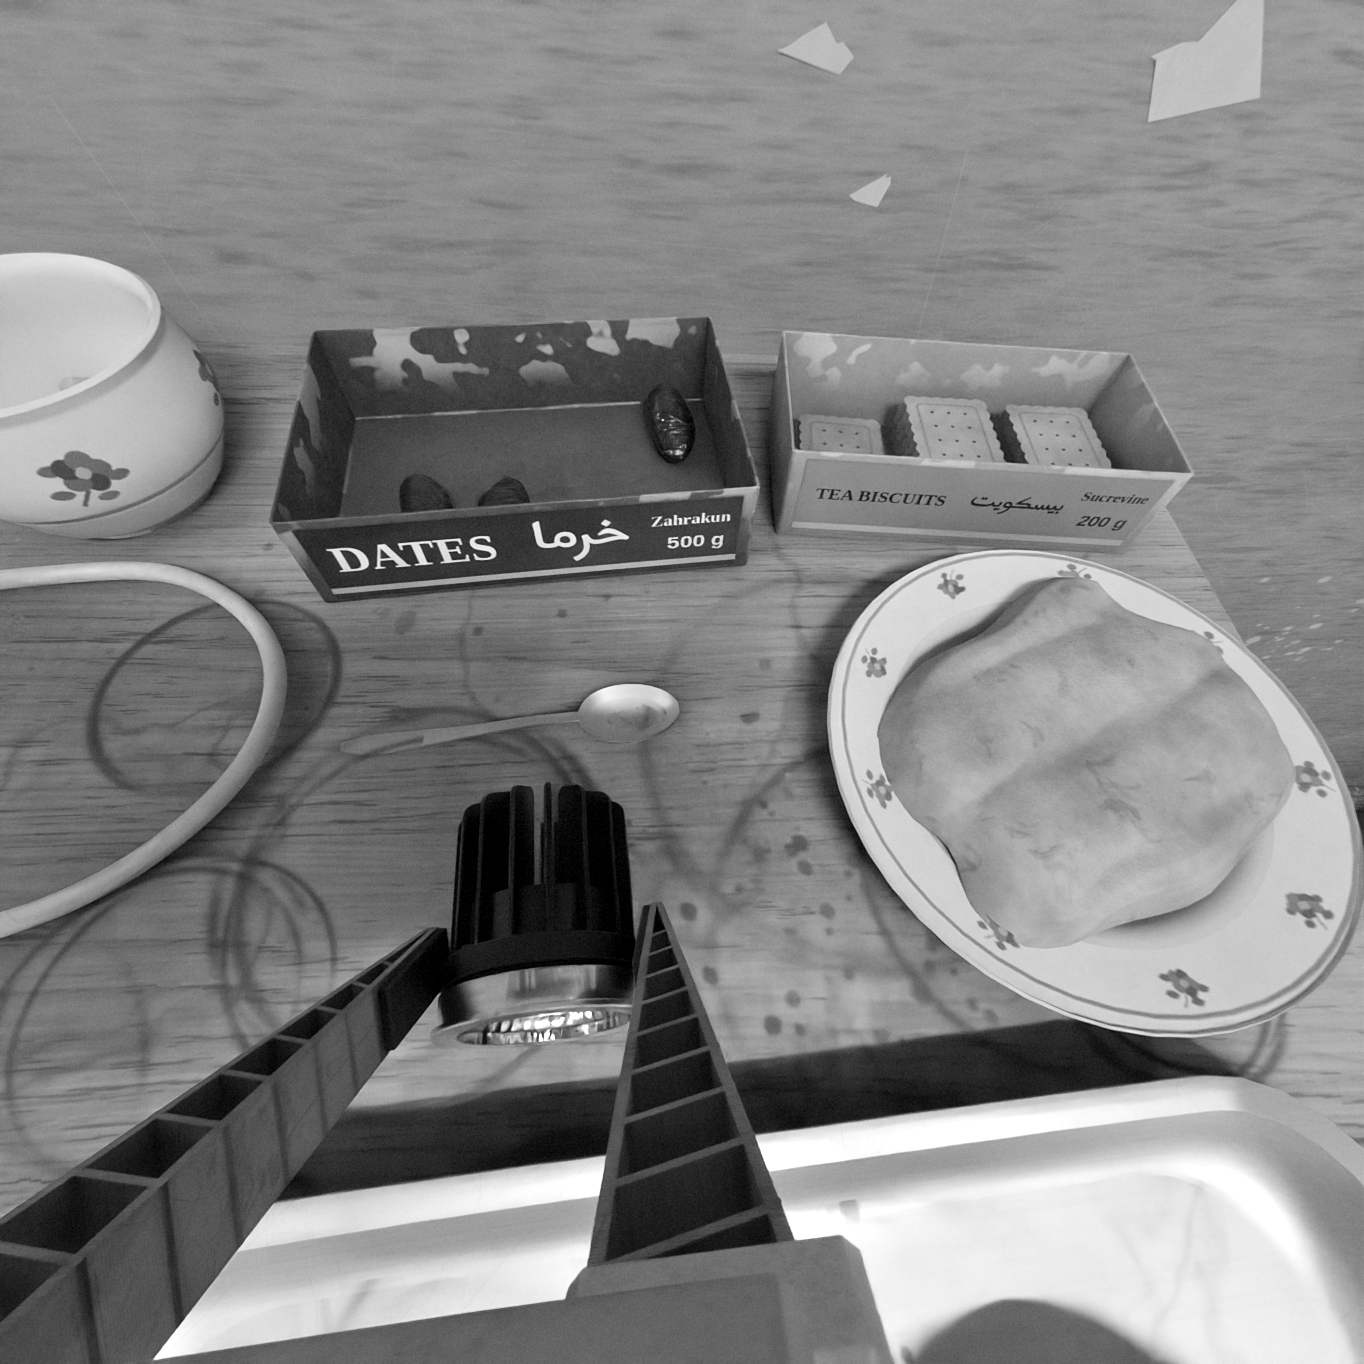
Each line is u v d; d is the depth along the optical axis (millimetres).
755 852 200
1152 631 215
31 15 220
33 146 250
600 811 166
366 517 207
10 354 244
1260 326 338
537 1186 140
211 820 196
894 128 257
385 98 242
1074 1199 159
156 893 184
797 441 291
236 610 224
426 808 201
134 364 206
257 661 224
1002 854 176
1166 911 183
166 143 250
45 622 227
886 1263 151
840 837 204
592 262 293
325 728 213
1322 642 613
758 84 244
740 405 308
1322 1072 178
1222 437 398
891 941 189
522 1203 138
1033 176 274
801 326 324
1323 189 286
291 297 299
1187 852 181
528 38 230
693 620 243
